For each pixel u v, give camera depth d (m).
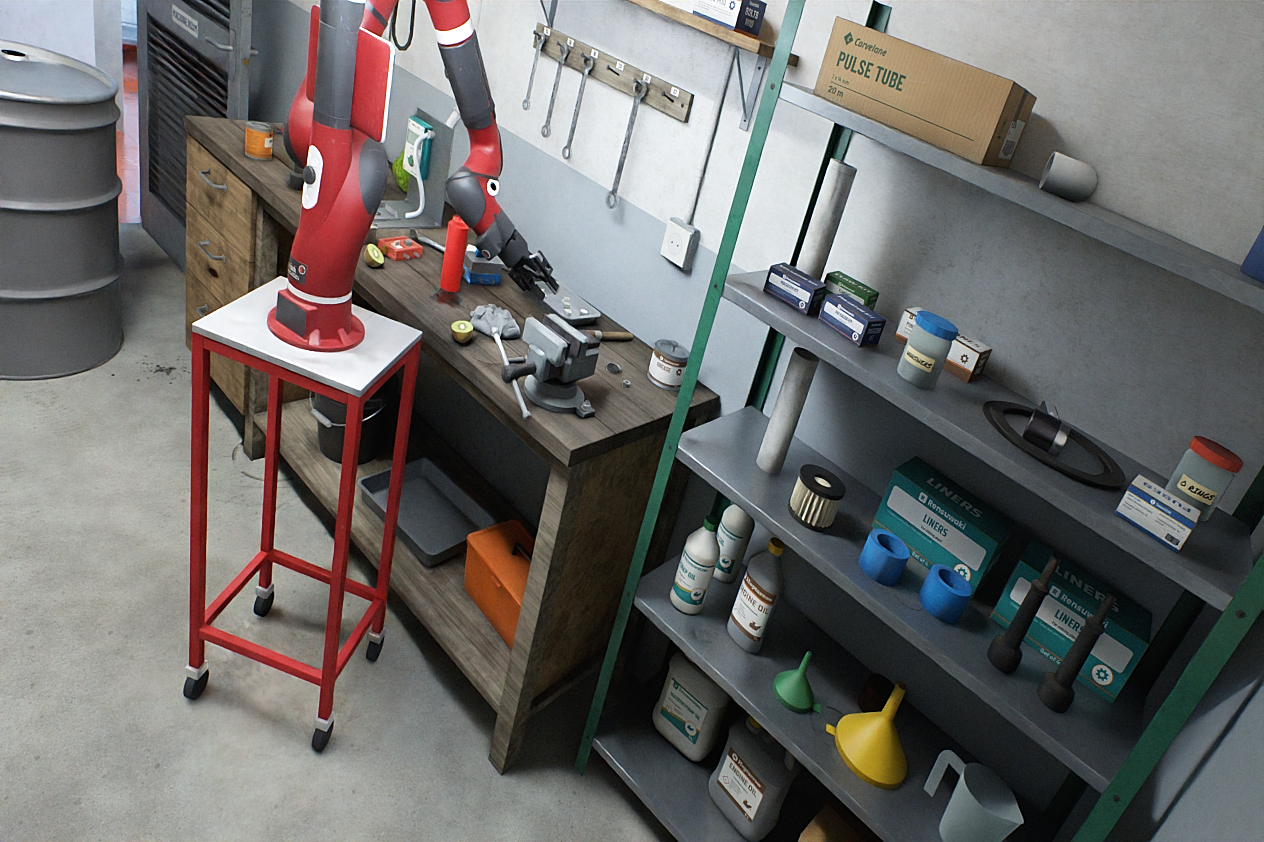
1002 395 1.562
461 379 1.889
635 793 1.998
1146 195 1.421
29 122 2.411
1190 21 1.341
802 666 1.733
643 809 2.100
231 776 1.817
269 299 1.739
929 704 1.855
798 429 1.968
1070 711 1.381
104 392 2.796
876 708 1.773
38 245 2.569
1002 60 1.538
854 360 1.439
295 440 2.627
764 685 1.768
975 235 1.623
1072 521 1.589
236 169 2.405
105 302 2.862
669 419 1.924
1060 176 1.239
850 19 1.719
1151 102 1.394
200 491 1.707
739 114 1.934
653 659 2.428
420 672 2.235
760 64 1.870
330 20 1.427
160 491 2.487
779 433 1.721
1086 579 1.515
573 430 1.699
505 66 2.435
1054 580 1.468
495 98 2.487
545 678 2.062
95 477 2.447
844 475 1.872
